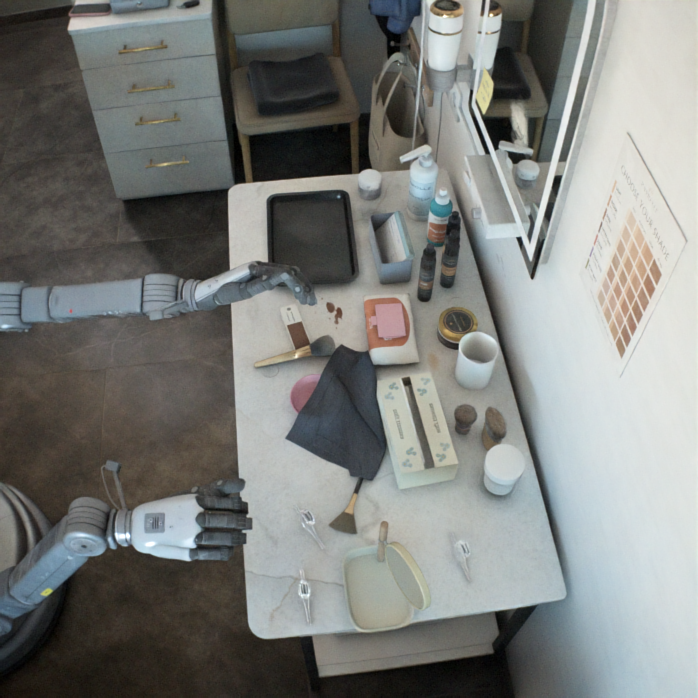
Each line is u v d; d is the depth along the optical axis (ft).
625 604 3.772
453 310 5.585
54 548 4.174
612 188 3.490
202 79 8.438
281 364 5.497
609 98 3.402
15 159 10.600
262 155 10.552
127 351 8.580
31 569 4.357
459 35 5.378
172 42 7.977
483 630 6.140
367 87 10.417
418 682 6.501
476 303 5.837
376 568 4.607
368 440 5.124
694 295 2.864
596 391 3.994
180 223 9.768
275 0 8.631
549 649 5.146
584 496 4.296
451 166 6.820
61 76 11.840
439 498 4.896
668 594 3.268
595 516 4.141
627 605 3.746
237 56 9.729
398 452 4.832
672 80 2.797
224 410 8.139
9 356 8.529
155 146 9.128
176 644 6.669
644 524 3.500
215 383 8.338
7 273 9.282
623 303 3.521
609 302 3.685
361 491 4.924
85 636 6.679
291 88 8.875
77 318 5.258
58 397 8.205
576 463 4.391
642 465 3.485
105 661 6.549
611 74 3.339
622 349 3.585
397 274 5.857
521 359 5.320
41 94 11.554
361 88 10.419
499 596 4.511
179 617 6.820
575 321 4.209
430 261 5.472
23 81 11.801
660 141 2.978
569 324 4.308
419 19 7.408
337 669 5.952
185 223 9.768
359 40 9.767
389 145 7.707
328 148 10.642
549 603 5.093
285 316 5.706
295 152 10.589
